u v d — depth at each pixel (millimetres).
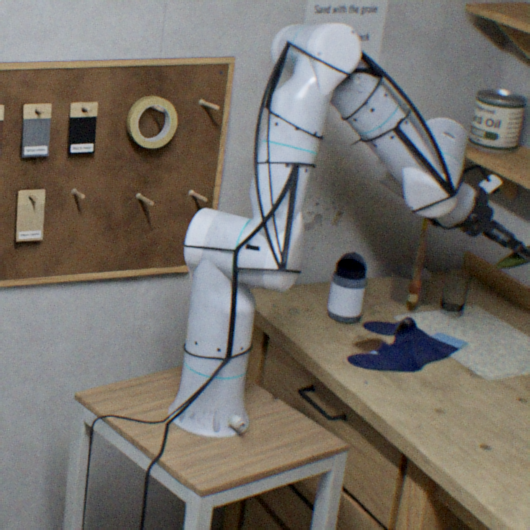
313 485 2951
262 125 3052
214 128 2987
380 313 3083
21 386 3078
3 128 2816
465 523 2490
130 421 2642
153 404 2713
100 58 2860
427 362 2853
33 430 3130
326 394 2880
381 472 2704
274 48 2590
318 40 2443
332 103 2595
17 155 2848
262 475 2500
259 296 3132
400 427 2583
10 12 2756
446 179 2577
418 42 3116
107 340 3113
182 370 2863
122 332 3119
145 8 2854
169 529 3370
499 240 2772
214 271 2519
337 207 3201
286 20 2979
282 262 2436
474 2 3130
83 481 2789
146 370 3179
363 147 3166
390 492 2678
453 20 3128
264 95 2496
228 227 2506
